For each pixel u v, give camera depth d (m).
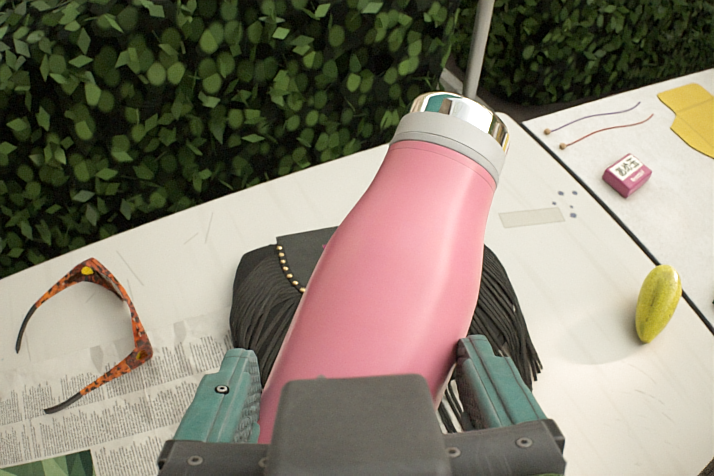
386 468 0.079
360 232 0.209
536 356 0.520
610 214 0.732
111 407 0.463
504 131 0.230
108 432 0.445
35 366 0.481
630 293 0.582
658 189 0.770
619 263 0.612
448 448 0.115
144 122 0.774
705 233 0.709
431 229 0.204
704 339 0.536
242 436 0.165
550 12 1.045
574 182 0.707
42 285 0.553
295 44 0.800
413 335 0.192
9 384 0.462
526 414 0.141
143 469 0.425
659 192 0.765
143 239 0.608
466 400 0.186
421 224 0.204
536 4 1.028
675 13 1.269
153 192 0.883
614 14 1.143
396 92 1.021
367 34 0.865
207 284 0.571
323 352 0.192
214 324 0.537
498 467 0.106
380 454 0.083
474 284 0.212
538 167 0.723
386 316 0.191
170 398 0.477
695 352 0.524
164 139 0.797
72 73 0.643
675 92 0.985
